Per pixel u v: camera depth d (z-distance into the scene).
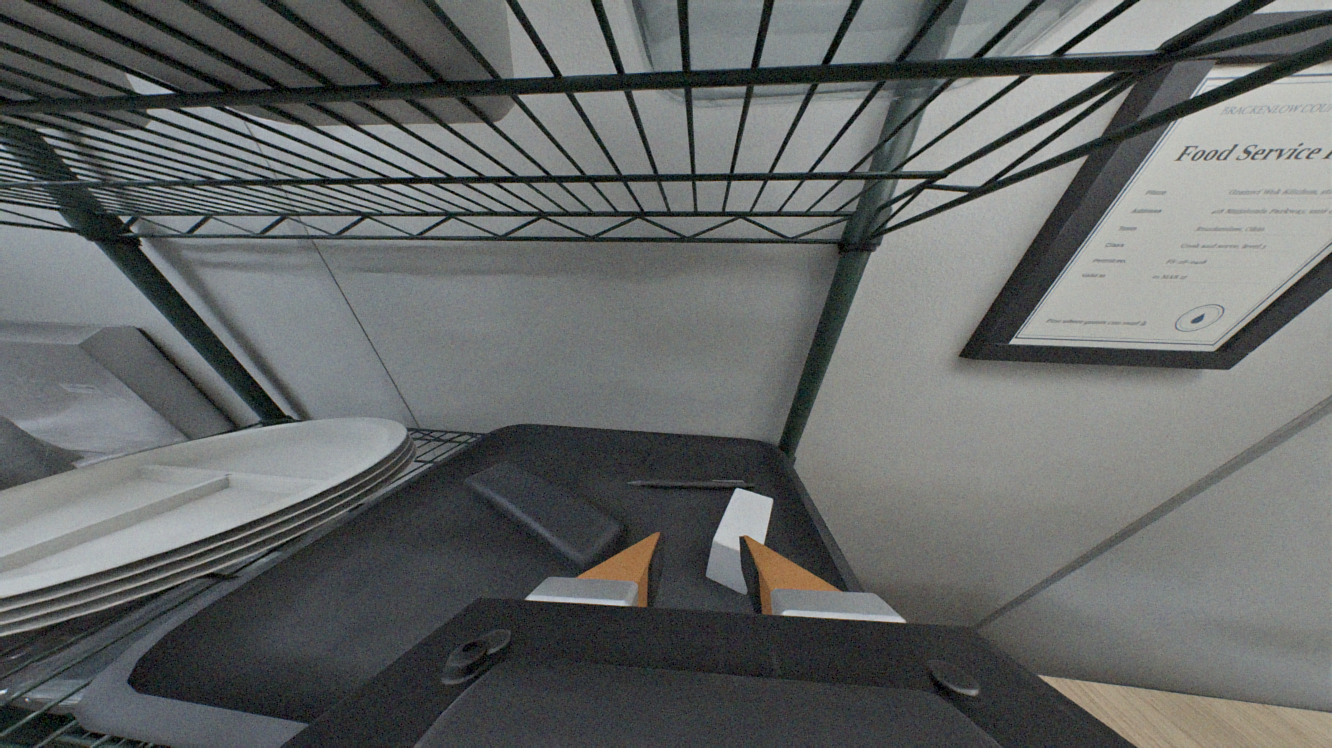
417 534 0.216
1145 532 0.401
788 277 0.283
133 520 0.204
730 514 0.185
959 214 0.243
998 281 0.266
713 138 0.233
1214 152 0.199
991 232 0.247
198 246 0.331
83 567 0.156
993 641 0.576
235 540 0.196
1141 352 0.269
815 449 0.397
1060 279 0.249
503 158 0.255
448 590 0.175
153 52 0.097
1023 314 0.262
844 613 0.062
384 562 0.192
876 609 0.063
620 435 0.363
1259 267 0.230
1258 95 0.184
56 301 0.396
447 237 0.274
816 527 0.215
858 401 0.350
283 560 0.176
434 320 0.351
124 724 0.108
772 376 0.344
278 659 0.138
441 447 0.479
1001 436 0.355
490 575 0.185
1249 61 0.176
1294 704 0.295
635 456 0.335
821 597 0.068
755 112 0.223
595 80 0.098
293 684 0.127
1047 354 0.279
